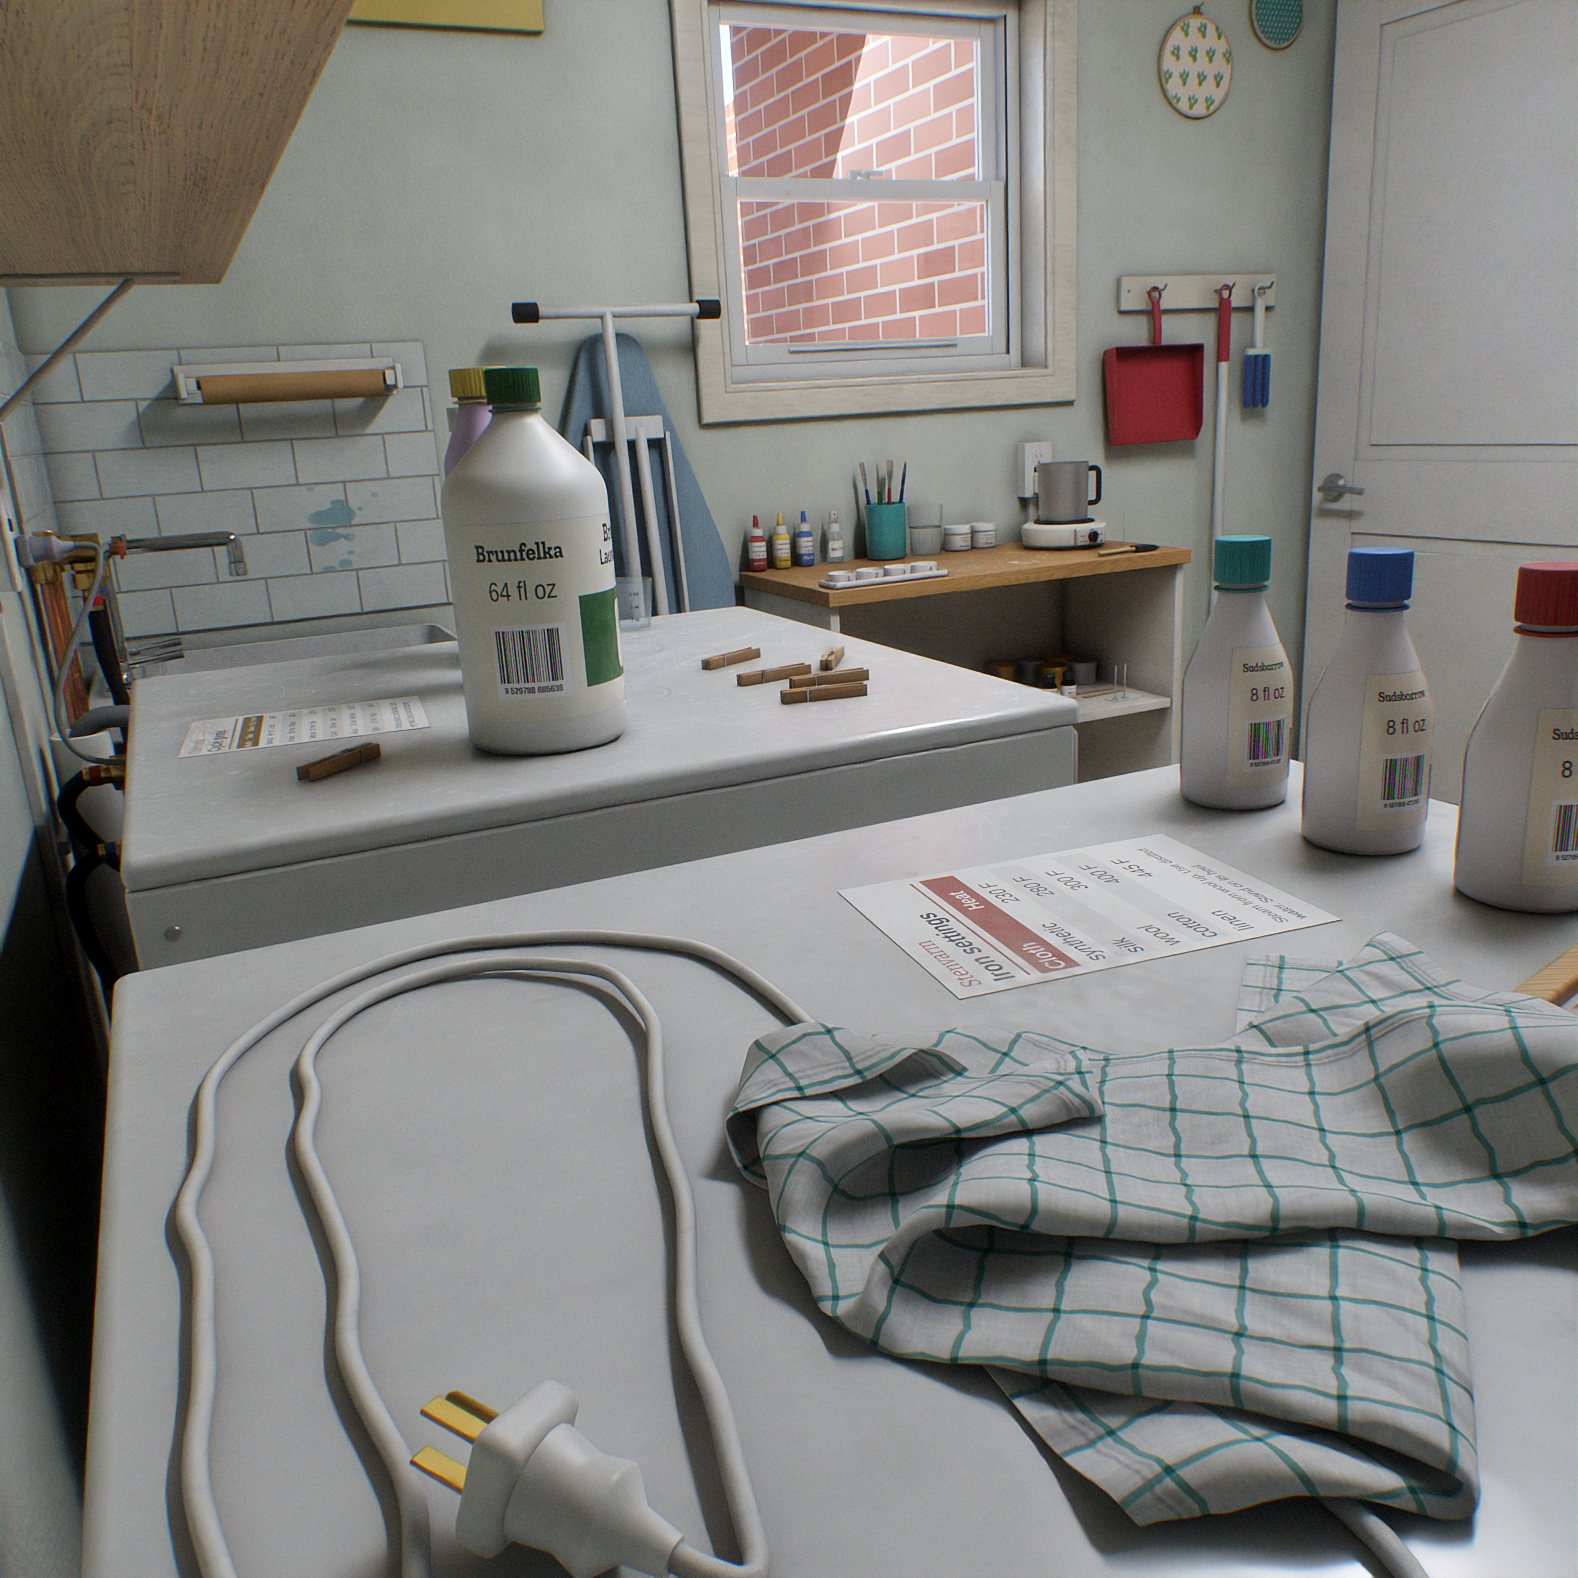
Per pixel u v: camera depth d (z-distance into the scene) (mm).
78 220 896
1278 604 3309
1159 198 2895
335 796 898
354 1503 307
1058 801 798
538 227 2366
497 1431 280
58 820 1468
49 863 1276
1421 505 2917
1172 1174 400
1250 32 2897
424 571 2412
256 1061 526
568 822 897
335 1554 293
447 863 868
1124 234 2879
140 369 2151
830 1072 453
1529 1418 312
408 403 2335
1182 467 3087
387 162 2240
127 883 790
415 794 892
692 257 2478
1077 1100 425
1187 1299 345
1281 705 745
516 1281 382
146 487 2193
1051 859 698
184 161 724
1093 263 2863
